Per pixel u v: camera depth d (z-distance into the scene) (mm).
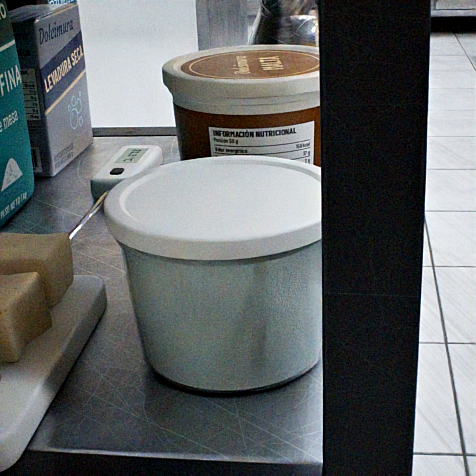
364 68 233
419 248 251
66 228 555
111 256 510
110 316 439
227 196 375
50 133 643
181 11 1815
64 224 562
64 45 662
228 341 355
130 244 346
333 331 265
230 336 354
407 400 271
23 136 581
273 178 395
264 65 498
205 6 2053
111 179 597
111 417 356
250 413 354
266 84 453
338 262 256
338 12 228
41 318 388
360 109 237
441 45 4310
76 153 695
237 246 329
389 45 229
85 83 709
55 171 655
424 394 1450
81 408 363
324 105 238
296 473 316
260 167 410
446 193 2340
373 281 257
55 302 415
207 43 2087
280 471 318
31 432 342
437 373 1508
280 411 354
